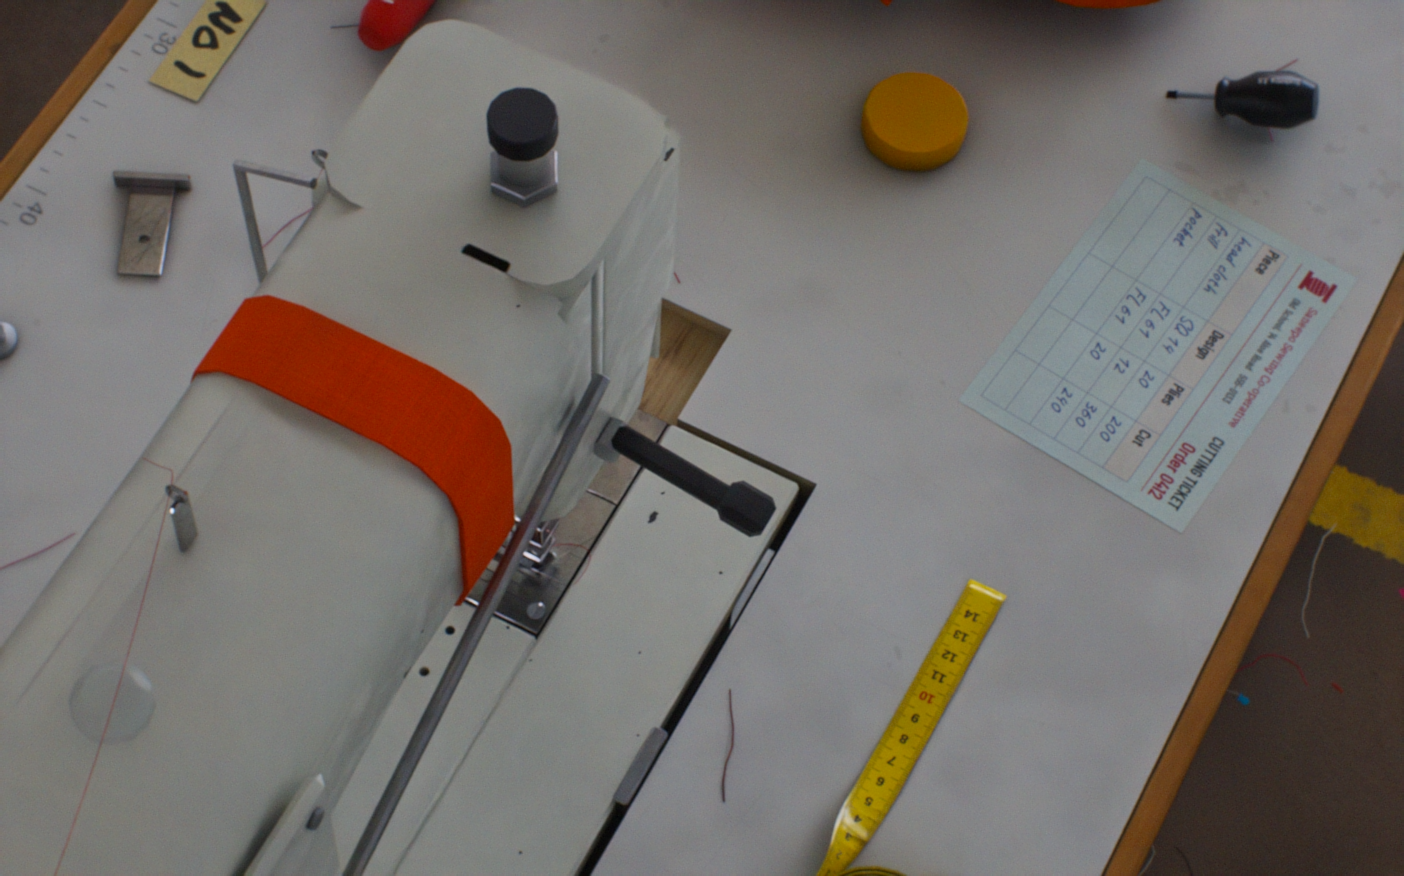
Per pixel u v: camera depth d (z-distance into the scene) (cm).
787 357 120.9
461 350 90.1
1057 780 112.1
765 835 110.6
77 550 87.4
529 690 113.2
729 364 120.6
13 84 217.6
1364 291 123.4
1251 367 121.4
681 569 115.9
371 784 111.1
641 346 103.0
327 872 88.9
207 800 82.7
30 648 84.9
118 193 123.7
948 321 122.0
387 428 88.4
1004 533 117.2
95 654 84.5
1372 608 200.1
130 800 82.3
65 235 122.6
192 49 127.4
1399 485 204.9
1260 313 122.7
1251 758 194.4
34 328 120.3
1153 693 114.0
